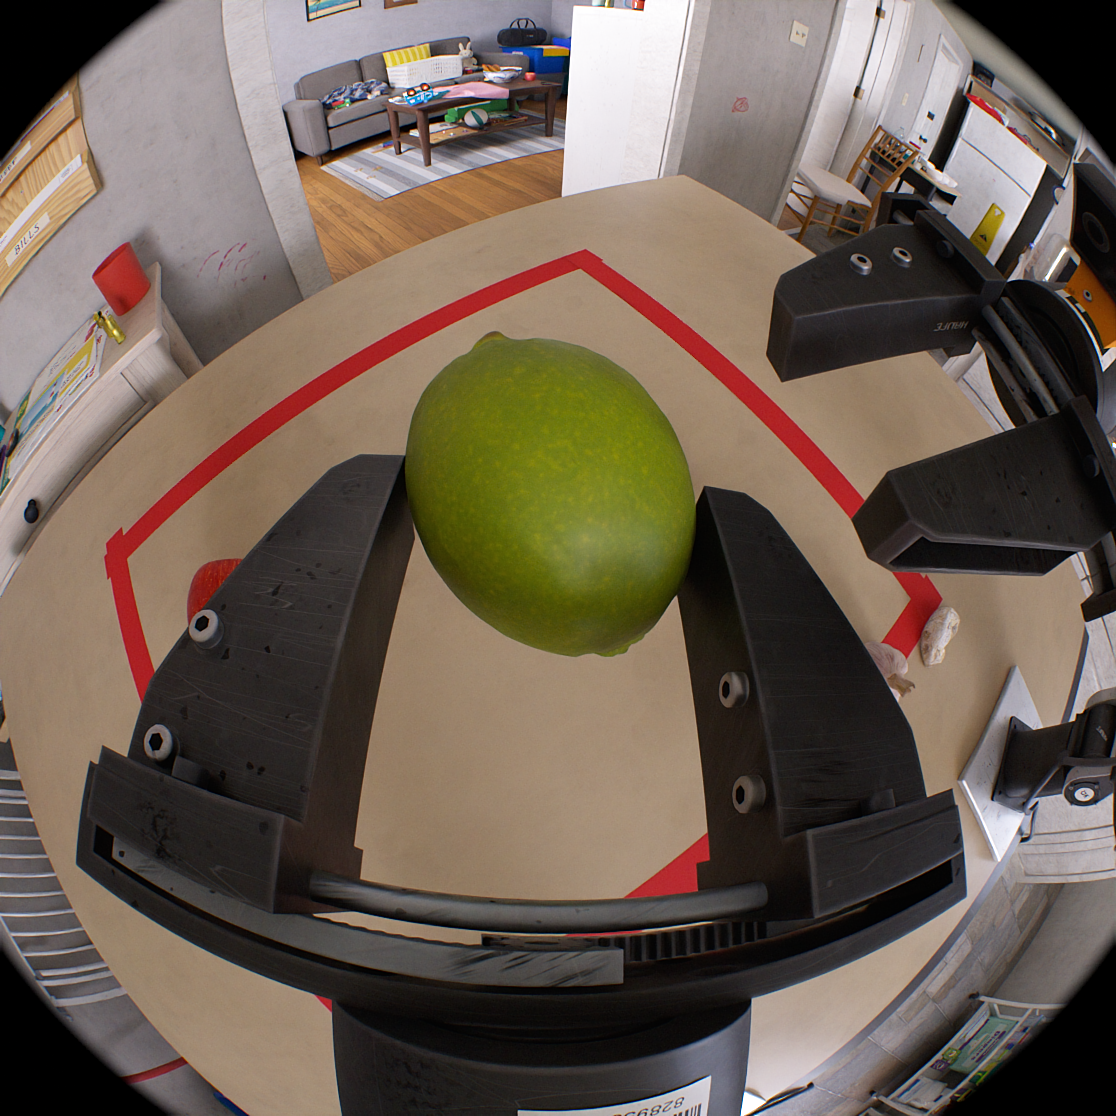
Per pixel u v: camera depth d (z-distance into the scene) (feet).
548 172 6.448
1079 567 1.326
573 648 0.291
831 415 1.325
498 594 0.262
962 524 0.213
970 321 0.281
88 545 1.053
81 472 1.433
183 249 1.634
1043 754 0.687
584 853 0.864
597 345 1.366
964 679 1.010
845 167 5.016
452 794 0.901
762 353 1.405
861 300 0.273
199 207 1.490
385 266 1.523
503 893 0.821
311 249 2.298
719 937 0.184
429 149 6.226
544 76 8.145
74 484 1.427
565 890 0.829
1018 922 2.009
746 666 0.236
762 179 4.261
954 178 4.986
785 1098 0.456
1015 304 0.231
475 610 0.294
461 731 0.953
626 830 0.885
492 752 0.940
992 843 0.765
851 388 1.385
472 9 5.752
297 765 0.167
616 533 0.244
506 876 0.837
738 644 0.249
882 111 3.377
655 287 1.502
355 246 5.419
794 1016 0.646
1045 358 0.212
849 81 3.236
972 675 1.014
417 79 6.319
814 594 0.269
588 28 2.450
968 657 1.035
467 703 0.976
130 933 0.569
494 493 0.236
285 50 4.273
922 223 0.268
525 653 1.022
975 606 1.099
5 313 0.703
